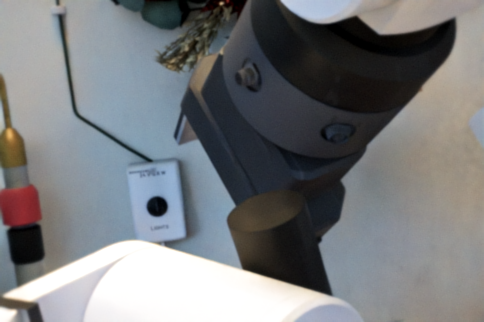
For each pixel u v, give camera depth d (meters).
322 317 0.251
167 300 0.275
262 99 0.339
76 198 0.690
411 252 0.724
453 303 0.738
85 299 0.303
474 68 0.692
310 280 0.314
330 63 0.301
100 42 0.664
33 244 0.645
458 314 0.740
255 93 0.340
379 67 0.302
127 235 0.700
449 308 0.738
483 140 0.260
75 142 0.680
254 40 0.328
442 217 0.719
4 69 0.662
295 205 0.312
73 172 0.685
